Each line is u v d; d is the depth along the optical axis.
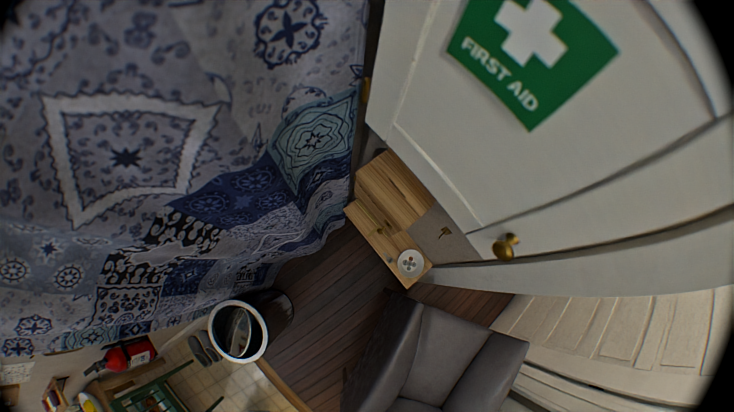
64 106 0.068
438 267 0.807
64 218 0.114
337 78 0.297
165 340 1.013
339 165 0.582
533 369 0.811
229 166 0.270
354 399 0.776
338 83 0.308
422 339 0.976
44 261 0.110
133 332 0.430
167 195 0.253
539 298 1.227
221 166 0.265
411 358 0.776
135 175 0.186
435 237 0.716
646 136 0.057
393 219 0.566
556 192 0.152
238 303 0.872
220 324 0.928
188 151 0.211
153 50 0.092
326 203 0.882
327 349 1.364
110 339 0.331
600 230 0.118
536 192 0.174
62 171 0.100
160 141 0.173
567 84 0.091
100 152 0.129
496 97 0.155
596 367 0.459
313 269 1.503
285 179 0.415
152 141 0.165
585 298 0.837
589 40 0.060
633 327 0.406
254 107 0.228
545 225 0.176
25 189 0.058
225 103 0.181
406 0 0.146
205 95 0.155
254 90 0.213
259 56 0.189
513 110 0.143
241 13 0.133
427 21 0.150
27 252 0.080
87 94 0.079
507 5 0.088
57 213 0.103
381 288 1.496
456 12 0.127
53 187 0.093
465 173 0.252
